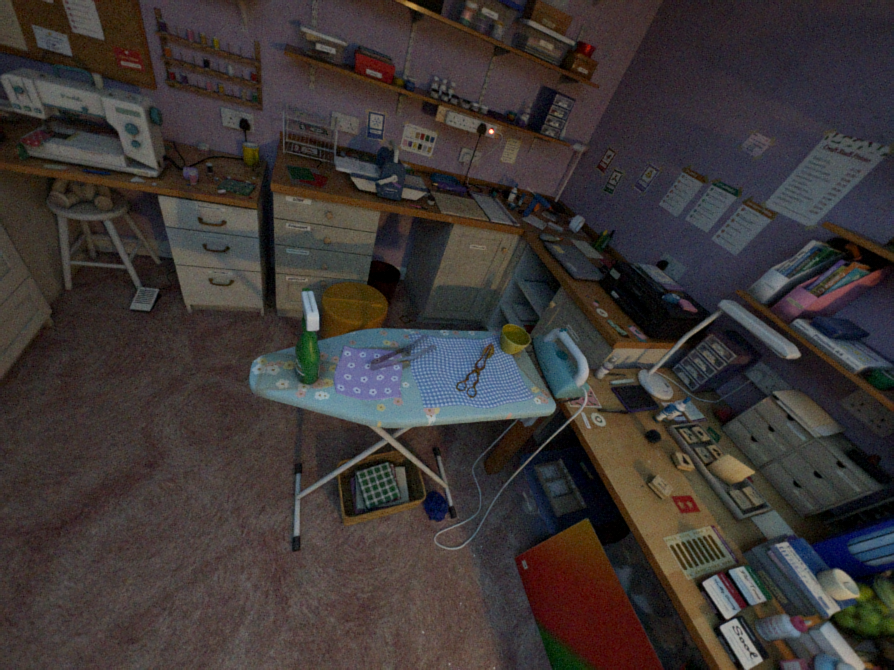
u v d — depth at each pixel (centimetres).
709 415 146.1
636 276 161.8
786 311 120.4
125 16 144.5
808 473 117.3
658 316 148.3
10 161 127.0
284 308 201.4
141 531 119.7
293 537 130.1
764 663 80.1
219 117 177.3
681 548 95.3
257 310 208.1
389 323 238.2
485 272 224.8
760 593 90.5
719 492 113.1
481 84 198.7
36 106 124.6
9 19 137.0
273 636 111.0
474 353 108.8
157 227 205.9
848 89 125.7
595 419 122.6
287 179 156.9
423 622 125.3
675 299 149.9
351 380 86.7
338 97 184.8
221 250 167.6
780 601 92.0
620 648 110.3
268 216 213.3
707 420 142.9
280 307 200.1
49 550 109.6
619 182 216.1
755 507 114.7
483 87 198.7
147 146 140.7
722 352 144.1
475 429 195.1
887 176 116.6
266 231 205.1
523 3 177.8
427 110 200.6
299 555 128.4
